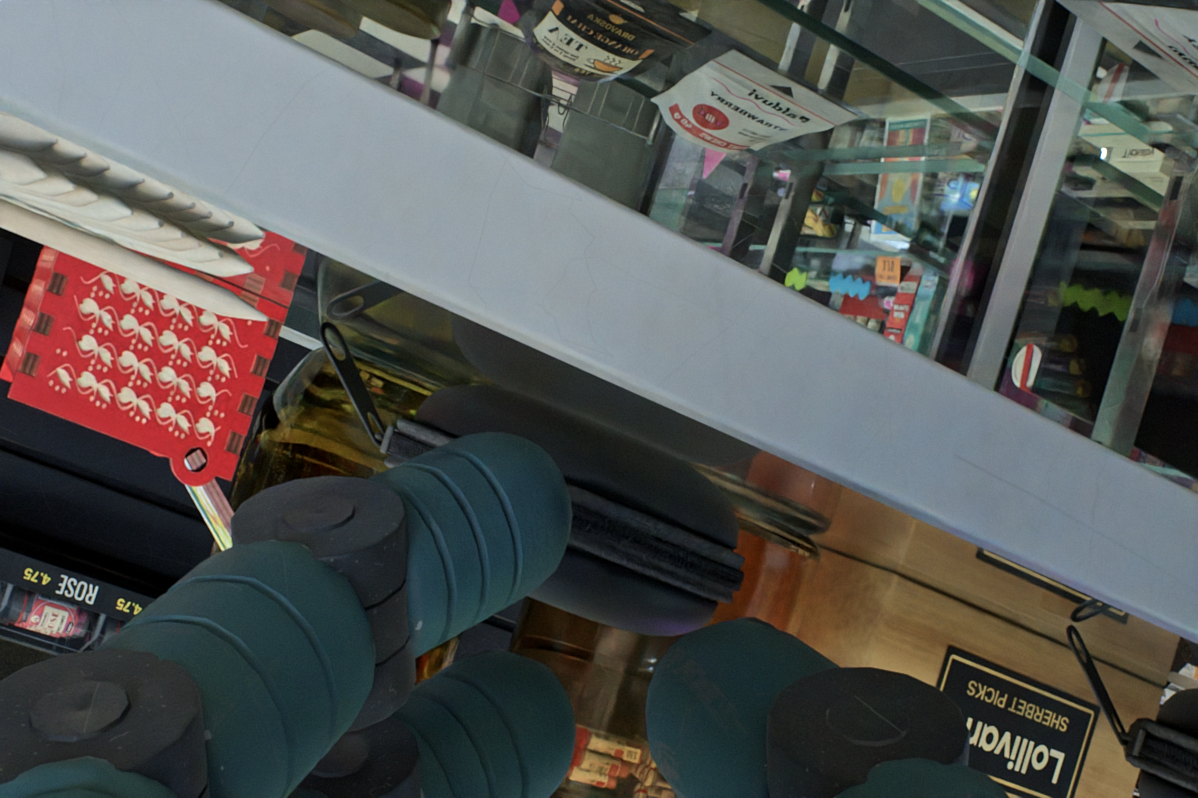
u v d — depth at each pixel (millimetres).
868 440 222
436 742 265
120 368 376
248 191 184
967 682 531
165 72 179
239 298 285
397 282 197
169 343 380
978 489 231
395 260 192
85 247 292
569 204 201
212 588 224
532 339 201
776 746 256
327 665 225
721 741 271
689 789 279
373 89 189
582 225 202
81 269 371
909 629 517
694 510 335
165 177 184
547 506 265
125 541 1886
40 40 174
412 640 250
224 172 183
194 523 1917
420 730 267
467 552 253
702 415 212
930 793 241
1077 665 554
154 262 289
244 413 387
